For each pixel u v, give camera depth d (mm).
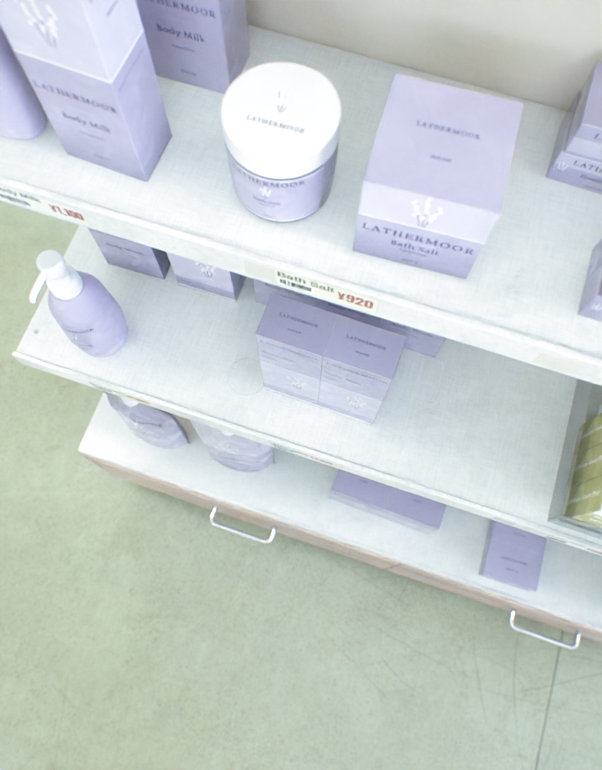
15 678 1292
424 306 489
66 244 1589
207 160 531
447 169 424
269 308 666
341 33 552
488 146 430
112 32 403
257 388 829
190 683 1292
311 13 544
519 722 1276
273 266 500
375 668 1303
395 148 429
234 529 1211
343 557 1368
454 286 498
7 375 1485
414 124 434
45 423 1451
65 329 757
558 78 524
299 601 1341
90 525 1384
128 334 850
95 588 1345
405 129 433
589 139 472
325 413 820
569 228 514
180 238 507
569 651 1316
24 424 1450
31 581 1348
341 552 1266
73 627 1322
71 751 1254
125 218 510
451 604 1342
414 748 1260
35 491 1405
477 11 493
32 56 428
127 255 836
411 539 1106
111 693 1285
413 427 815
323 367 679
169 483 1148
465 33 514
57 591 1343
